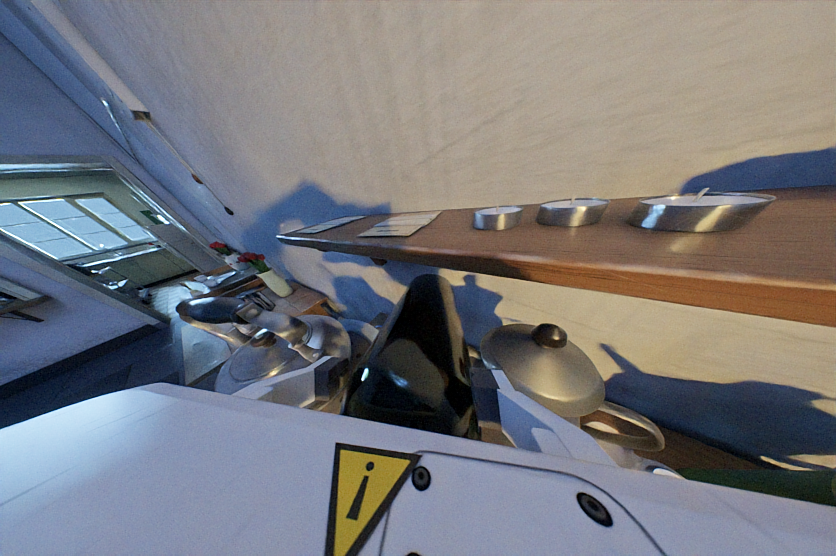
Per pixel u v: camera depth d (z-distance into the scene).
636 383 0.279
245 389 0.067
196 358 0.721
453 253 0.114
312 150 0.333
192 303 0.166
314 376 0.082
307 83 0.251
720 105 0.111
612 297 0.217
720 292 0.060
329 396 0.080
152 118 0.703
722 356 0.195
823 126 0.100
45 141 1.438
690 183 0.135
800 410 0.189
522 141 0.170
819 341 0.151
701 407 0.247
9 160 1.352
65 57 0.806
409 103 0.200
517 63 0.143
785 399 0.190
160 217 2.917
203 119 0.483
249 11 0.230
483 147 0.190
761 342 0.171
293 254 0.878
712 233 0.080
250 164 0.505
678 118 0.121
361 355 0.309
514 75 0.147
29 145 1.397
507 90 0.155
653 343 0.226
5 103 1.307
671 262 0.067
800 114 0.101
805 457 0.216
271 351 0.204
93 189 3.361
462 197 0.237
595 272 0.077
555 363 0.131
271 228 0.795
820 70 0.092
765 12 0.091
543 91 0.145
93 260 3.520
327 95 0.247
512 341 0.156
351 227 0.256
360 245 0.171
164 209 1.972
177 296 3.082
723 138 0.117
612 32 0.115
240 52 0.279
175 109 0.537
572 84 0.135
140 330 2.028
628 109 0.129
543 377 0.130
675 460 0.251
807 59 0.092
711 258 0.065
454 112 0.184
